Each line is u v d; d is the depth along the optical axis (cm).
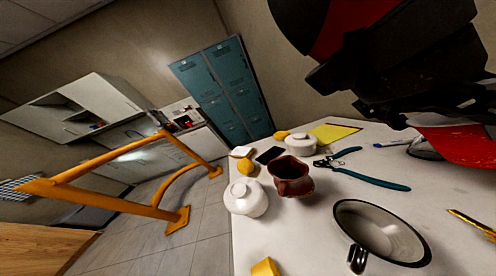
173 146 154.5
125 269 77.8
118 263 83.4
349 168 28.4
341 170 27.6
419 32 7.6
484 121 9.8
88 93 118.9
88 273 84.5
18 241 82.6
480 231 14.2
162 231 95.3
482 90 8.6
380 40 8.4
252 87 131.3
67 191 53.9
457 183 19.0
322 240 18.5
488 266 12.2
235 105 142.2
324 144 39.6
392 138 32.2
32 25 97.1
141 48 123.6
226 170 145.4
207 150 164.7
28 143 129.3
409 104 12.1
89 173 159.2
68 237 100.5
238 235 23.5
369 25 8.1
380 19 7.8
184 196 127.4
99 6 101.4
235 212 21.5
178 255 74.0
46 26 101.4
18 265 78.6
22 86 128.3
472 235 14.2
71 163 149.6
